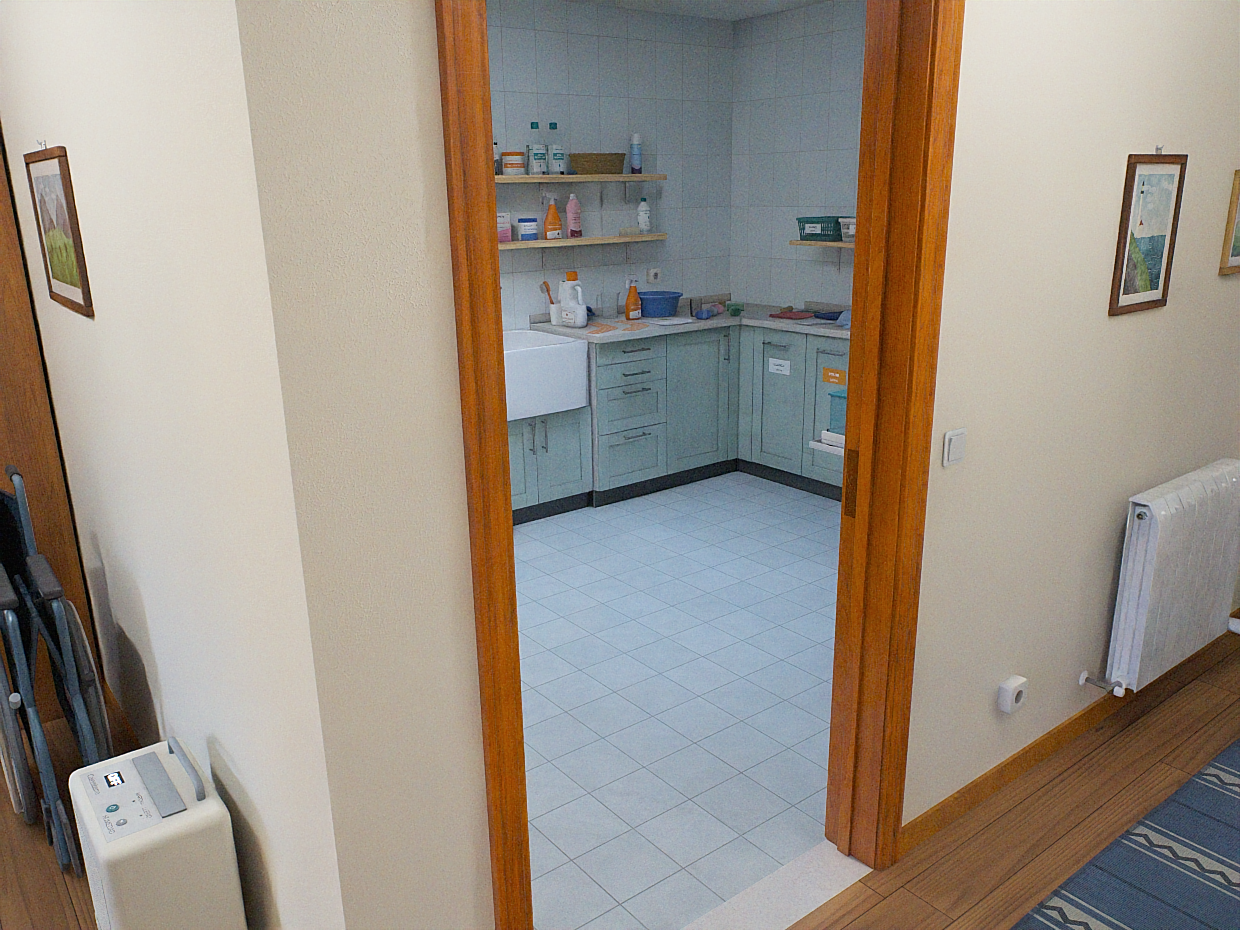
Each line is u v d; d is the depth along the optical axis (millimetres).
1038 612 2629
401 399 1331
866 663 2275
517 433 4700
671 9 5263
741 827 2551
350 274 1249
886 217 1989
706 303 6000
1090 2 2153
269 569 1422
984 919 2219
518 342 5144
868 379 2100
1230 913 2216
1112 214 2413
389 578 1380
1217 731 2950
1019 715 2693
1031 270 2240
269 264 1184
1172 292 2711
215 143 1249
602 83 5214
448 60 1246
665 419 5210
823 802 2648
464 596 1465
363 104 1212
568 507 5046
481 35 1276
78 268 2107
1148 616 2767
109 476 2393
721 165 5854
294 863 1637
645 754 2887
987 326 2178
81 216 2052
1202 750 2854
